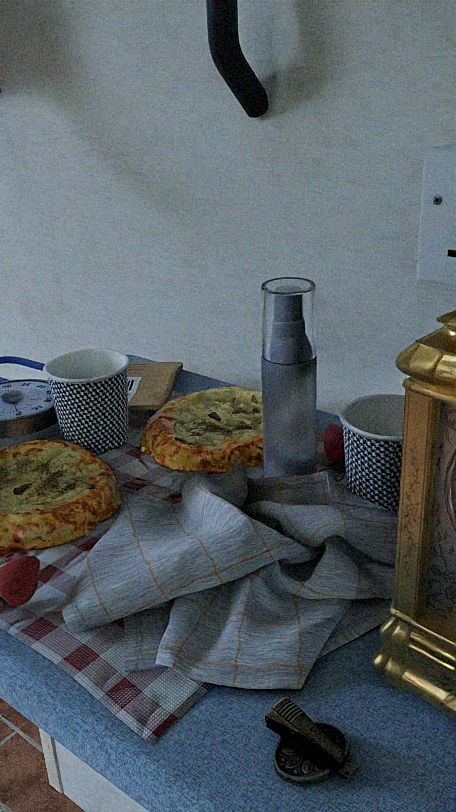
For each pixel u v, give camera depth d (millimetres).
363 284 619
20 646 409
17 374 986
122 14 677
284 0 577
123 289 802
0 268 928
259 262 677
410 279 591
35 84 778
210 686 377
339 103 578
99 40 704
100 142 749
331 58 569
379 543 422
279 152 625
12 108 813
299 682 372
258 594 419
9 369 994
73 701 374
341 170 596
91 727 362
